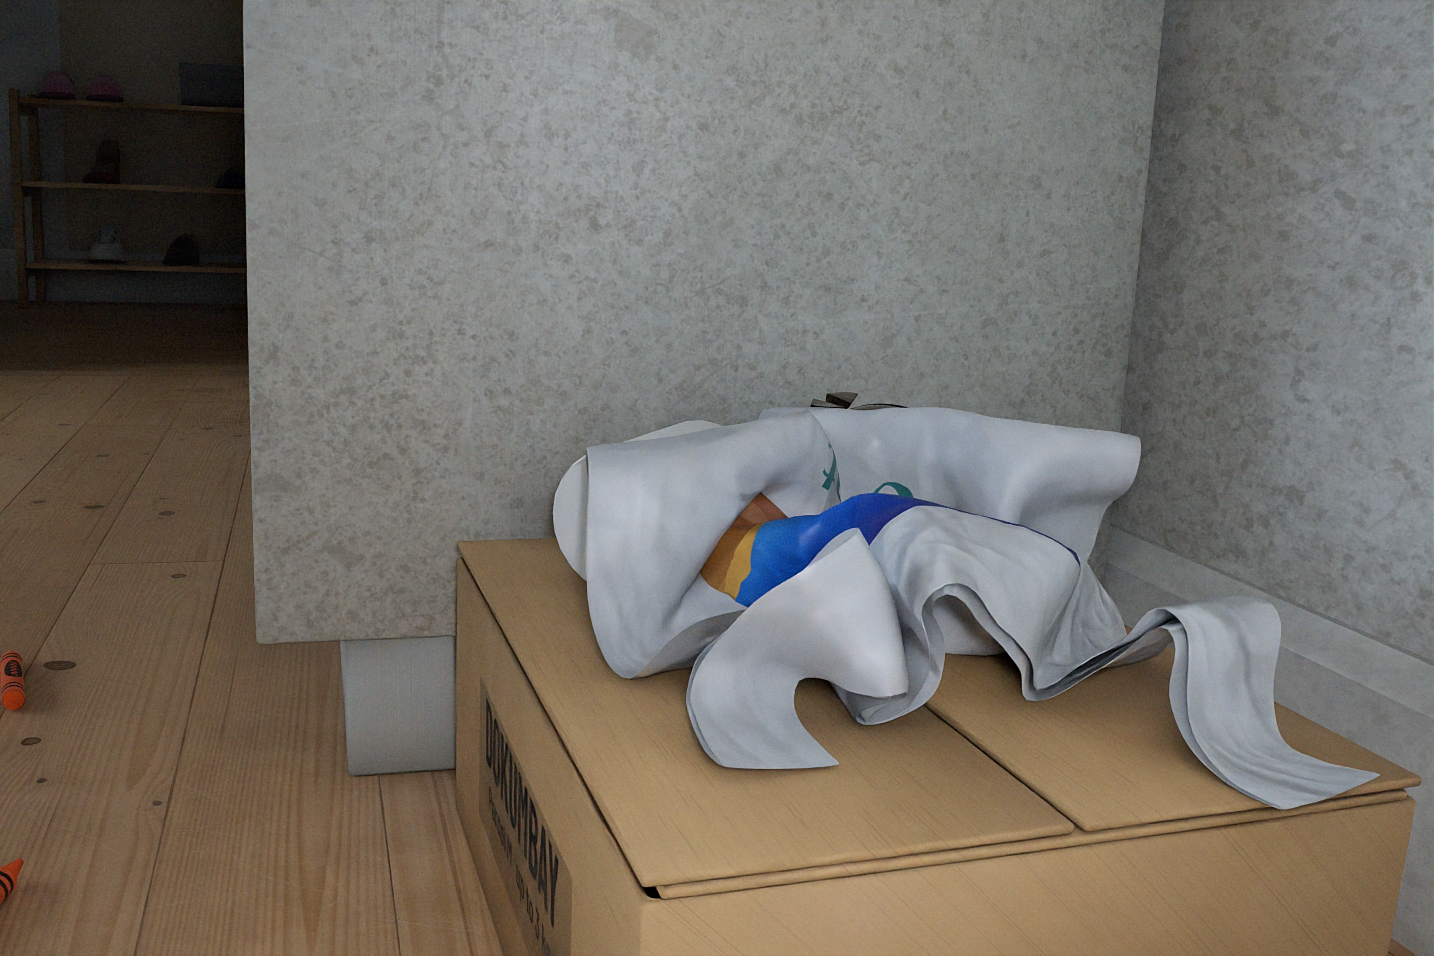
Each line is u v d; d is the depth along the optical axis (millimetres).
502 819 602
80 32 3567
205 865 678
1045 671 527
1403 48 667
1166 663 578
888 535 507
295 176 699
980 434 593
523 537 777
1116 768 464
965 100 797
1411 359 667
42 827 707
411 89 706
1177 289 853
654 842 395
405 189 716
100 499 1437
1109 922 433
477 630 660
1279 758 473
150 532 1313
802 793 433
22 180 3365
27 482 1499
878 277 805
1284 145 754
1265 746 481
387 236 719
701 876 380
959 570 469
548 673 531
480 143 722
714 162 761
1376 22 684
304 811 744
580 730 476
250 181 693
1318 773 457
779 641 475
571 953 467
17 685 866
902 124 789
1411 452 668
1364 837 463
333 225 710
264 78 684
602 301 760
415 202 719
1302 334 743
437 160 718
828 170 782
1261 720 488
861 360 814
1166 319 864
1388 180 679
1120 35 816
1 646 975
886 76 779
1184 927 444
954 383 835
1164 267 865
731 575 560
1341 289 713
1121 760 471
